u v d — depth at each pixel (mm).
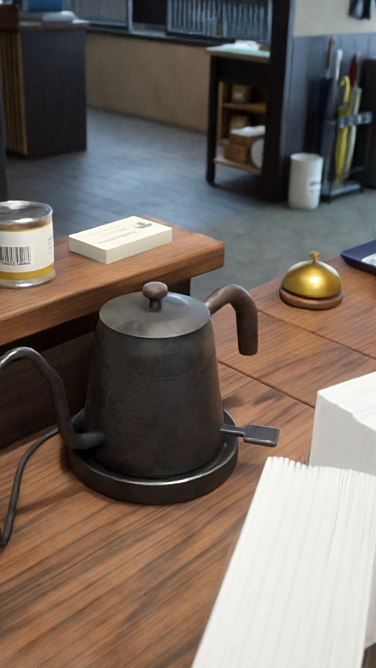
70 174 4935
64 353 729
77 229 3966
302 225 4123
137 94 6615
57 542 602
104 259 734
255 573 335
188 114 6258
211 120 4711
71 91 5289
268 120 4319
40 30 4956
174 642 516
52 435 730
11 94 5104
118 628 526
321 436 477
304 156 4411
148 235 767
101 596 552
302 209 4377
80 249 754
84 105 5407
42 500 648
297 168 4295
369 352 907
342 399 463
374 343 928
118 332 620
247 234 3964
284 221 4176
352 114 4418
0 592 552
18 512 633
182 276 768
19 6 4774
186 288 825
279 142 4311
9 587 557
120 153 5481
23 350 561
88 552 593
